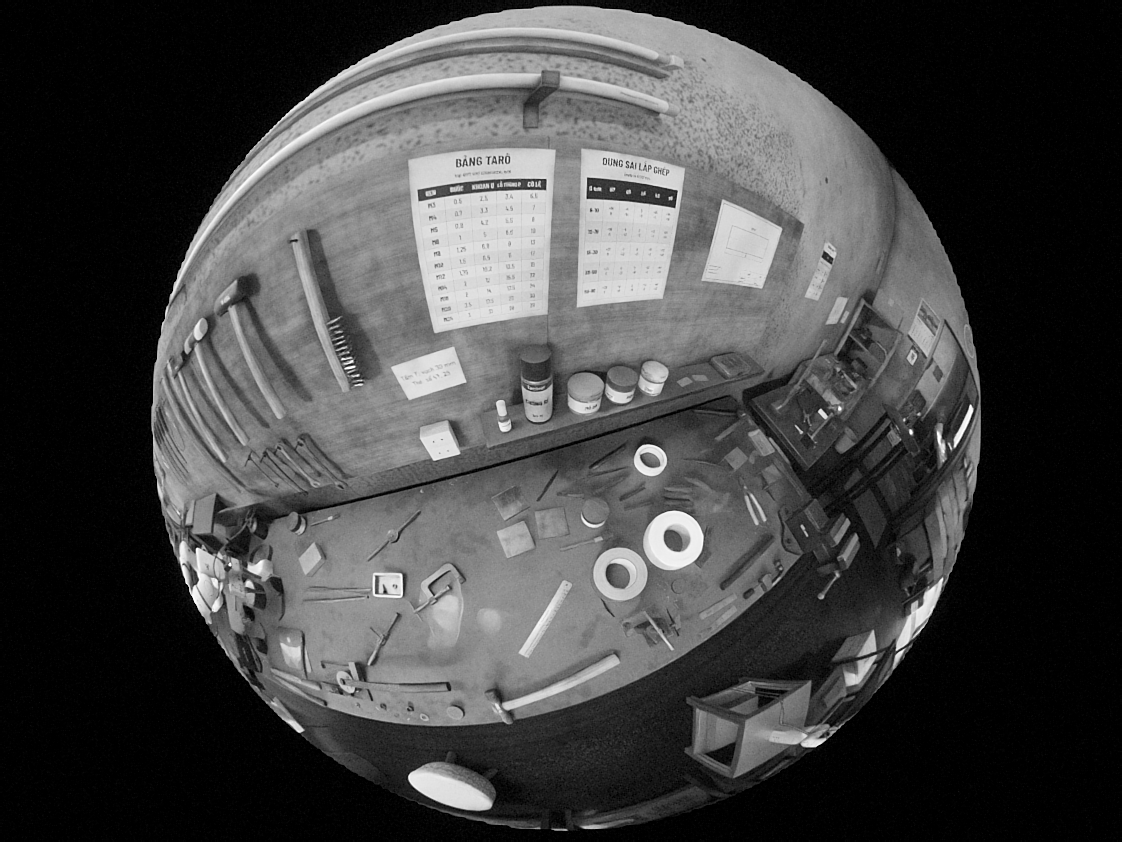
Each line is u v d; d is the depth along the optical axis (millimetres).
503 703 348
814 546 520
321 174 148
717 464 811
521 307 447
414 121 162
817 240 544
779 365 1121
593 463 820
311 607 402
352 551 562
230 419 232
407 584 534
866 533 1237
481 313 426
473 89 128
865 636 470
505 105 191
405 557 583
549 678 414
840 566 400
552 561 618
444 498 716
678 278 507
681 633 480
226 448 288
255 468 383
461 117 187
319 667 272
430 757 398
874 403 1478
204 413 195
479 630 484
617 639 483
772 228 448
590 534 670
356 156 162
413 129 173
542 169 276
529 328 486
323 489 599
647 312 554
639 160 292
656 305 547
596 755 557
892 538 1082
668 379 706
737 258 504
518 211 318
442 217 284
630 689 864
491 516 691
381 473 657
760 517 683
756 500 713
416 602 507
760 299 644
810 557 1245
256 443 349
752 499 721
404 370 441
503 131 228
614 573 598
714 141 283
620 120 246
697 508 695
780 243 493
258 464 383
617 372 611
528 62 123
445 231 301
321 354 336
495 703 342
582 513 659
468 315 419
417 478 735
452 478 763
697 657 951
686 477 768
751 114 201
